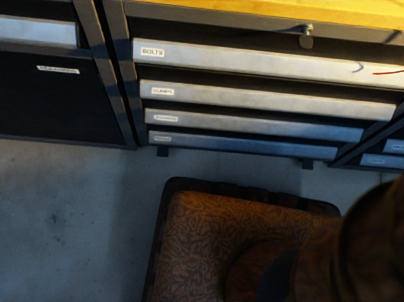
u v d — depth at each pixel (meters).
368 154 1.329
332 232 0.354
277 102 0.943
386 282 0.223
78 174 1.474
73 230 1.428
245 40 0.737
